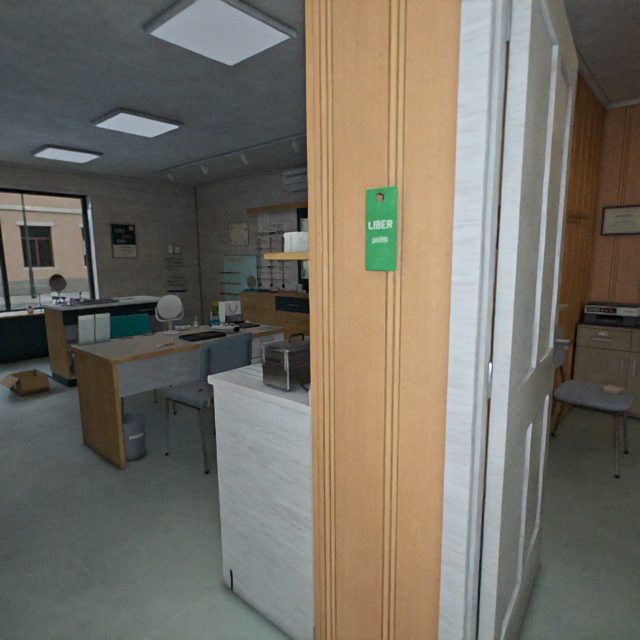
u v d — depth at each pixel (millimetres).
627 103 3639
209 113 3857
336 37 1105
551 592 1750
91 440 3083
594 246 3927
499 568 1134
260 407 1499
